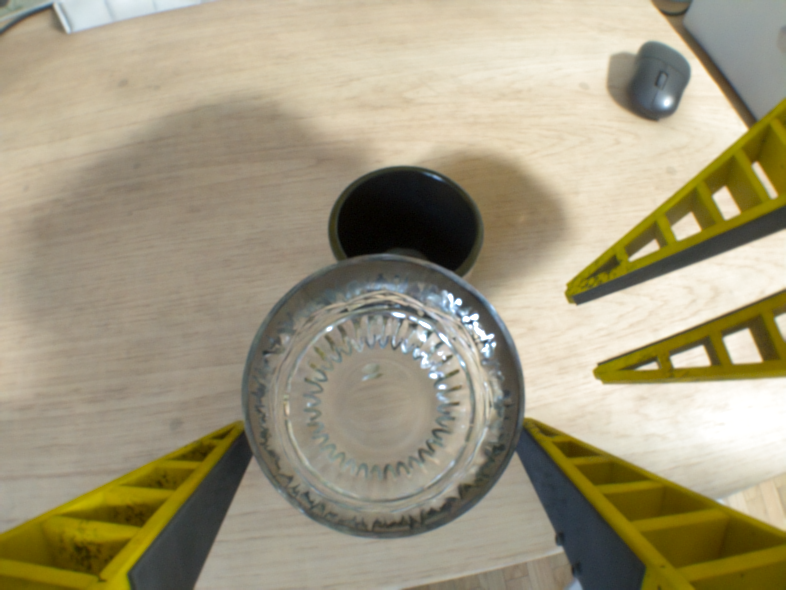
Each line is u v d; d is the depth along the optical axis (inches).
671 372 4.86
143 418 11.56
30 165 15.26
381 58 18.08
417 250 13.66
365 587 10.09
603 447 11.74
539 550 10.57
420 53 18.33
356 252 12.90
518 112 17.00
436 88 17.38
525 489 11.23
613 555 2.83
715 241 5.02
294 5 19.73
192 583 3.19
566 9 20.57
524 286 13.75
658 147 16.66
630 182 15.77
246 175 15.18
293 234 14.23
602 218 14.99
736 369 4.51
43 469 10.71
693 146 16.84
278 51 18.15
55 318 12.65
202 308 13.03
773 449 11.72
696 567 2.34
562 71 18.29
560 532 3.76
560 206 15.12
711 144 16.99
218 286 13.35
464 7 20.07
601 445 11.76
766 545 2.56
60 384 11.78
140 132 15.99
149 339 12.53
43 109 16.62
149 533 2.76
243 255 13.84
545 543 10.65
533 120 16.85
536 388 12.40
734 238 5.07
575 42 19.32
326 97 16.95
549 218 14.88
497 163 15.81
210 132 16.02
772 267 14.52
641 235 5.50
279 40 18.49
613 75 18.43
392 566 10.33
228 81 17.26
